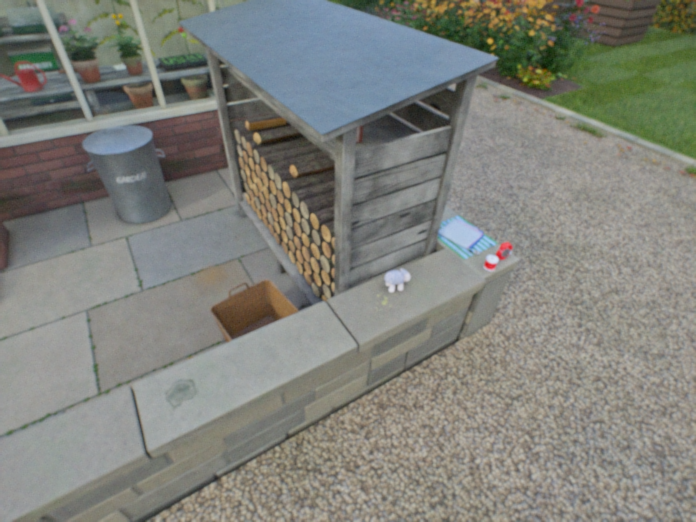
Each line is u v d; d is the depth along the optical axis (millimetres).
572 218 2829
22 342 1991
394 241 1678
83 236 2644
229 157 2583
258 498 1413
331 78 1310
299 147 2260
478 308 1843
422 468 1510
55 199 2833
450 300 1584
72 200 2894
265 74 1409
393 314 1498
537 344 1972
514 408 1709
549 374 1843
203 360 1318
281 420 1489
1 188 2609
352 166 1268
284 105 1220
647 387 1807
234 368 1299
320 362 1328
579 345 1976
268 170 2144
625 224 2795
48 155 2643
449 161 1525
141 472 1186
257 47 1622
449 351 1923
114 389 1815
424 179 1535
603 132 4033
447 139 1466
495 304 1937
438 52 1346
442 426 1638
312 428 1613
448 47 1365
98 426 1139
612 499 1447
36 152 2600
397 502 1419
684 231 2755
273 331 1419
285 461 1513
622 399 1757
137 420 1159
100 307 2184
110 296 2247
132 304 2208
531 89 4817
